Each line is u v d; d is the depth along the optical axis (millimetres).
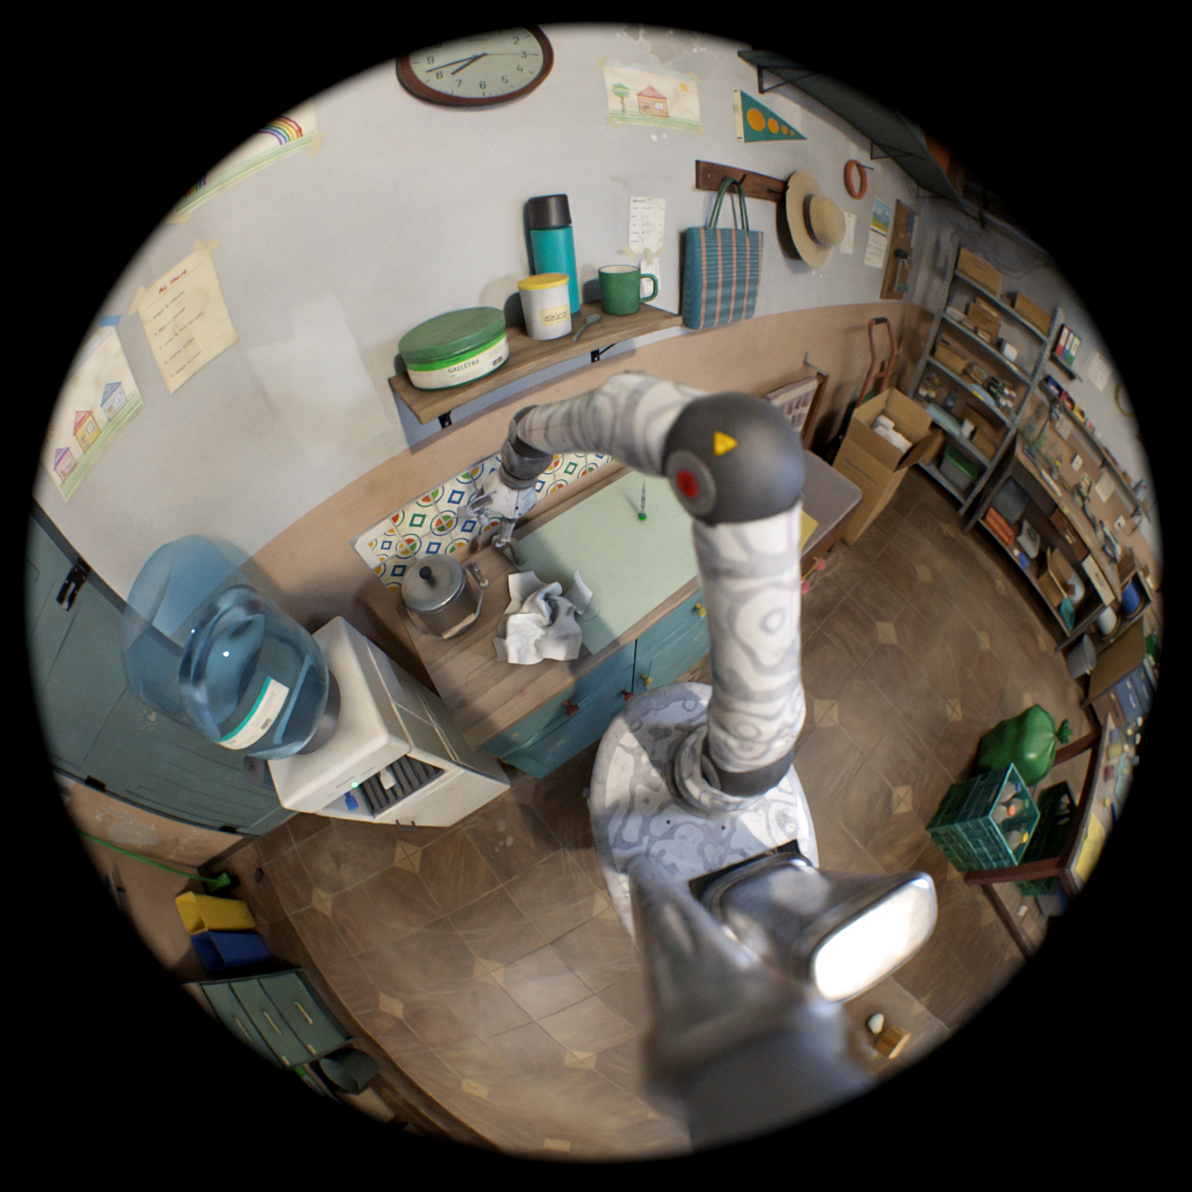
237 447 467
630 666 1011
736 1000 59
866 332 1541
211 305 262
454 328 502
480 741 754
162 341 225
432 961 1015
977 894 818
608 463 1154
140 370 219
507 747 873
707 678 1614
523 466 528
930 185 569
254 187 154
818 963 169
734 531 237
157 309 177
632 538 993
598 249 622
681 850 513
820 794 1305
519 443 481
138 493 336
